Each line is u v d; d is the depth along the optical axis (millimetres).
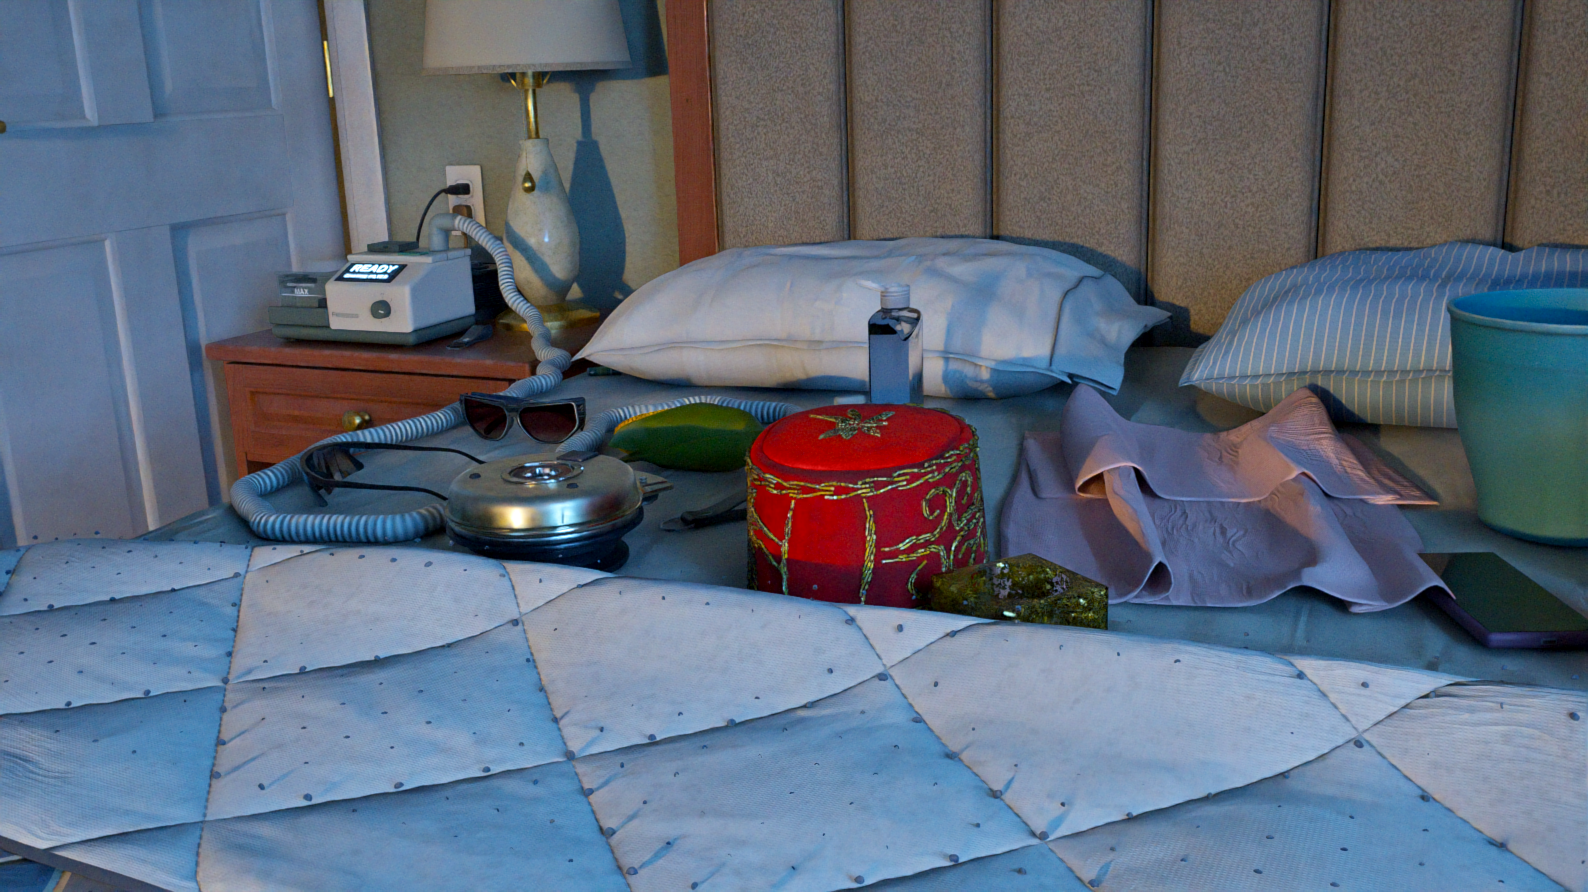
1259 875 602
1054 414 1504
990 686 766
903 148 1978
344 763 733
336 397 2066
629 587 888
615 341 1679
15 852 666
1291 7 1734
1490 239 1719
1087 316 1618
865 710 767
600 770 720
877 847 638
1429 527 1120
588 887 612
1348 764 683
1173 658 750
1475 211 1710
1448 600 934
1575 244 1677
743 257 1752
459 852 641
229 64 2293
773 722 762
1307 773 681
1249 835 632
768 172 2072
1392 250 1755
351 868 630
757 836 650
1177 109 1814
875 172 1998
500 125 2373
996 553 1098
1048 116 1891
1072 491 1223
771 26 2012
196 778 722
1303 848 620
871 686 784
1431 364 1341
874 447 962
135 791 709
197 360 2283
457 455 1442
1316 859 611
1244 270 1833
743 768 713
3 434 1982
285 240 2437
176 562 1037
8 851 673
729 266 1719
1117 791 676
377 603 931
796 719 764
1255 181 1808
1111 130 1855
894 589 946
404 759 736
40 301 2017
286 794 703
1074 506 1187
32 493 2027
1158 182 1856
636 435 1326
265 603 958
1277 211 1807
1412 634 919
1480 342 1049
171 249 2211
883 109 1976
